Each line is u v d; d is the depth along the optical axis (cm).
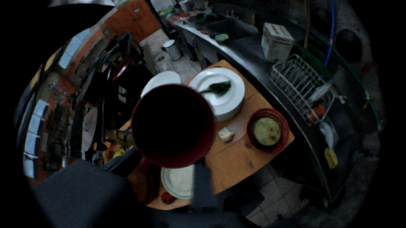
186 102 16.8
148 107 12.1
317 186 30.5
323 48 29.4
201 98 10.1
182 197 34.7
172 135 18.1
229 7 81.6
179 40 199.7
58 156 117.0
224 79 46.3
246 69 55.3
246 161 39.1
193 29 91.4
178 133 18.4
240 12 76.4
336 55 22.0
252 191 76.0
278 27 38.0
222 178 39.0
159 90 9.4
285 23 45.8
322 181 22.7
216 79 47.4
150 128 15.3
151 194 38.2
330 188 16.9
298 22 35.4
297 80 42.3
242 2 63.3
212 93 45.1
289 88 42.9
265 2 44.7
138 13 245.4
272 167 101.6
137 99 179.2
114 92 125.0
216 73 47.4
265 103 45.6
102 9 93.3
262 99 46.7
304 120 36.6
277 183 91.5
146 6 238.2
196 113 16.2
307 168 69.7
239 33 99.5
